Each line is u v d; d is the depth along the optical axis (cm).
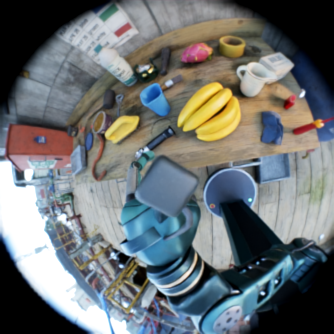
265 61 10.9
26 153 27.5
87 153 50.3
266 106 18.3
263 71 11.4
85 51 15.9
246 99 20.4
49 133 44.1
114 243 191.9
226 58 19.7
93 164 47.6
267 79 11.0
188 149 28.3
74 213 262.5
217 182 80.8
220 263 103.9
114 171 40.4
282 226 71.6
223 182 78.8
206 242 111.1
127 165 37.1
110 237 195.2
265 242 24.9
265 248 22.2
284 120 16.4
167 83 26.5
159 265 5.9
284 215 71.4
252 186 69.3
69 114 49.7
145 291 82.9
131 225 7.6
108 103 35.0
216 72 22.2
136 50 23.0
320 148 43.6
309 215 52.6
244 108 21.1
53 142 48.4
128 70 26.3
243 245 29.4
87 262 120.9
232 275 7.5
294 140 15.8
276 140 17.3
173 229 6.7
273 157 69.9
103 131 37.3
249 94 18.0
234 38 13.2
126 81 30.8
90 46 14.8
